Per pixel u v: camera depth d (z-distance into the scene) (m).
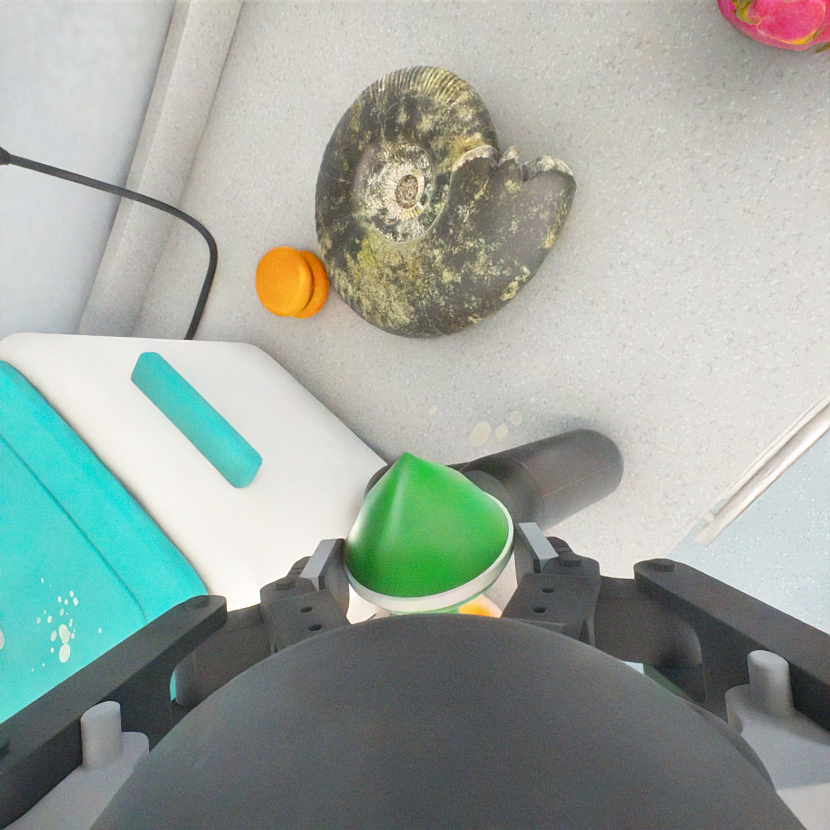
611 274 0.384
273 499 0.359
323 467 0.416
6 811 0.090
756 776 0.055
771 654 0.100
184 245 0.578
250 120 0.523
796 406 0.343
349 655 0.053
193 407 0.360
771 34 0.280
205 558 0.312
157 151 0.533
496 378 0.428
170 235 0.586
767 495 1.134
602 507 0.399
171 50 0.503
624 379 0.385
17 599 0.365
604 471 0.349
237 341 0.556
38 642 0.358
